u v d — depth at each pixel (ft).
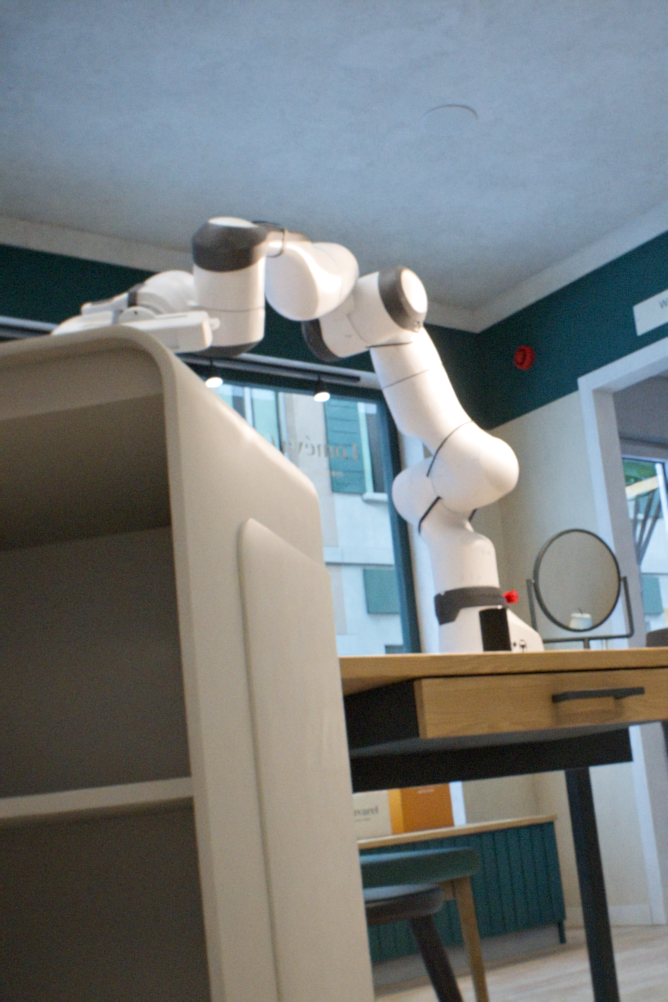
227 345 5.636
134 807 2.809
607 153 14.688
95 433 2.874
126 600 3.787
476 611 6.949
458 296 18.299
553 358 17.883
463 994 12.204
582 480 17.351
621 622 16.650
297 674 3.217
